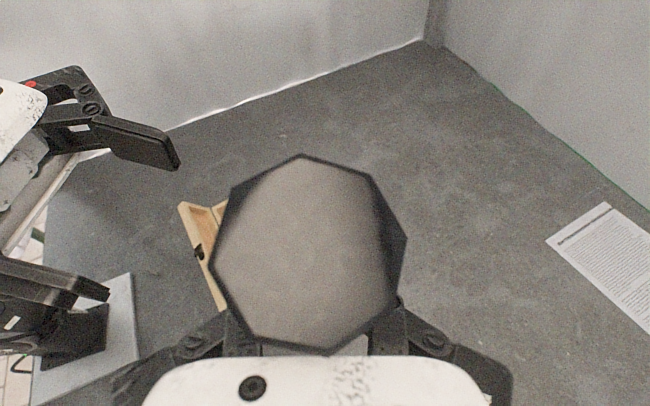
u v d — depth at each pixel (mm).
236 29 664
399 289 508
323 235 93
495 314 474
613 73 508
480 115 697
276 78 789
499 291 491
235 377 89
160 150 172
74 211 665
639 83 482
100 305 528
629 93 499
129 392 99
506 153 634
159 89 693
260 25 675
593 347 438
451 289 500
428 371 92
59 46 563
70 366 484
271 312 86
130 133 166
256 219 89
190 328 508
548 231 536
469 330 465
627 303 463
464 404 84
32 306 404
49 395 465
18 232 169
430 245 544
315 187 94
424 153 655
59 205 678
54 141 175
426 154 653
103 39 581
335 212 94
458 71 785
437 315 481
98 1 536
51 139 184
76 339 464
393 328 113
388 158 657
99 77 628
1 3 491
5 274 126
